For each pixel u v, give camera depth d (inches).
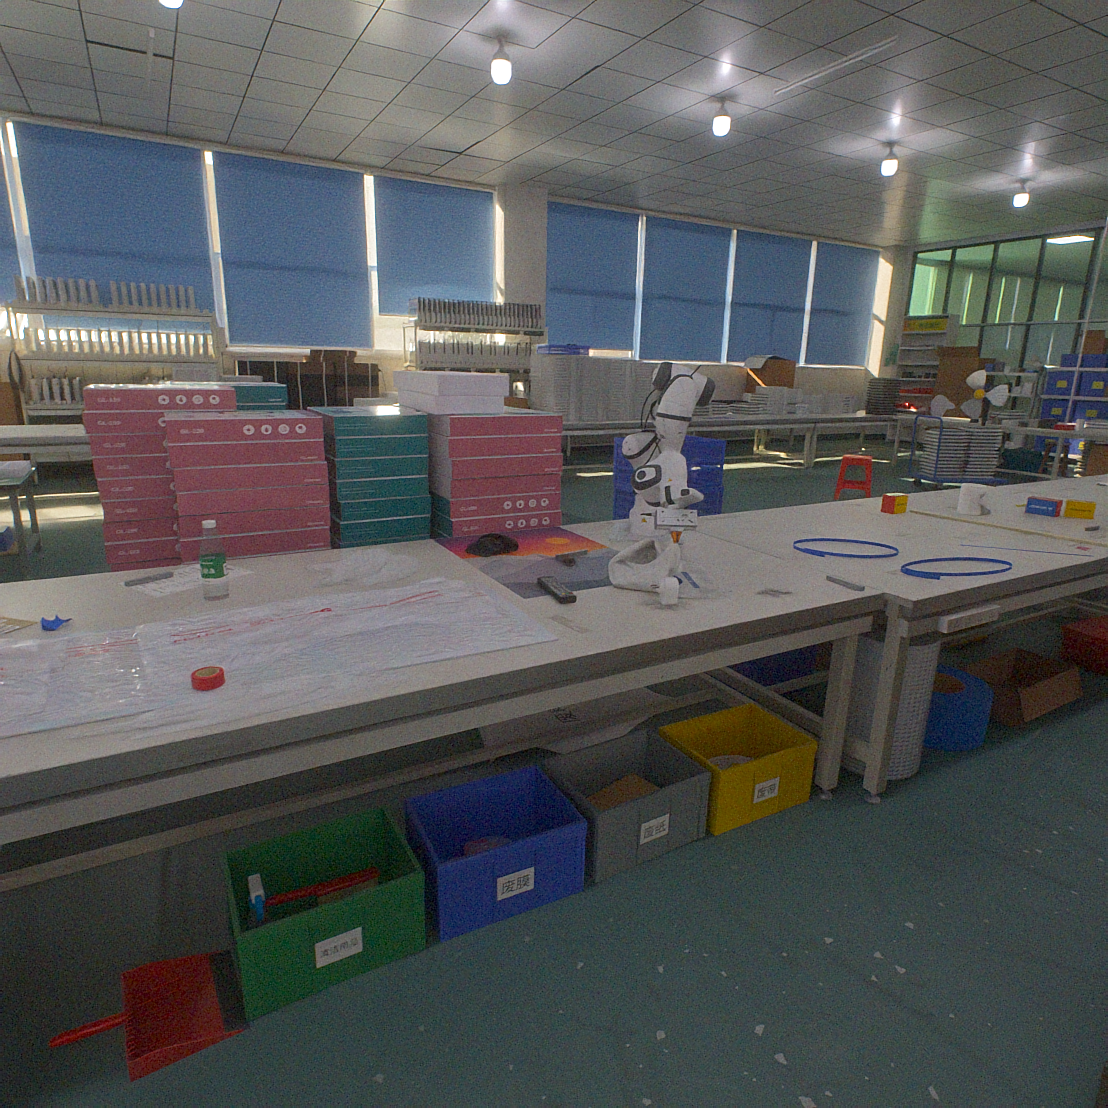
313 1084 53.68
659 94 246.87
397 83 242.57
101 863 68.55
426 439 115.09
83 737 47.71
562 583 83.47
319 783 91.69
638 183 368.12
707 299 466.14
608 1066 55.59
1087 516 128.46
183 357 312.44
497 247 388.51
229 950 65.58
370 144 312.07
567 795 77.86
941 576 90.08
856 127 275.60
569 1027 58.78
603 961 65.36
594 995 61.81
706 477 180.60
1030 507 132.05
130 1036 56.99
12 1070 54.20
